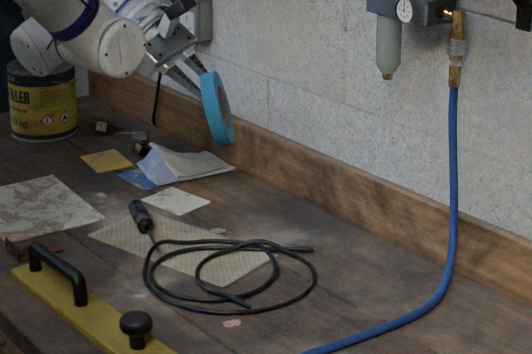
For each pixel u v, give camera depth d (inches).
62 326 58.94
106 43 64.81
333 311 62.99
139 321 55.33
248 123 83.01
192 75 89.53
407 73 70.49
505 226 66.83
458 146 68.45
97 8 64.15
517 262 64.60
